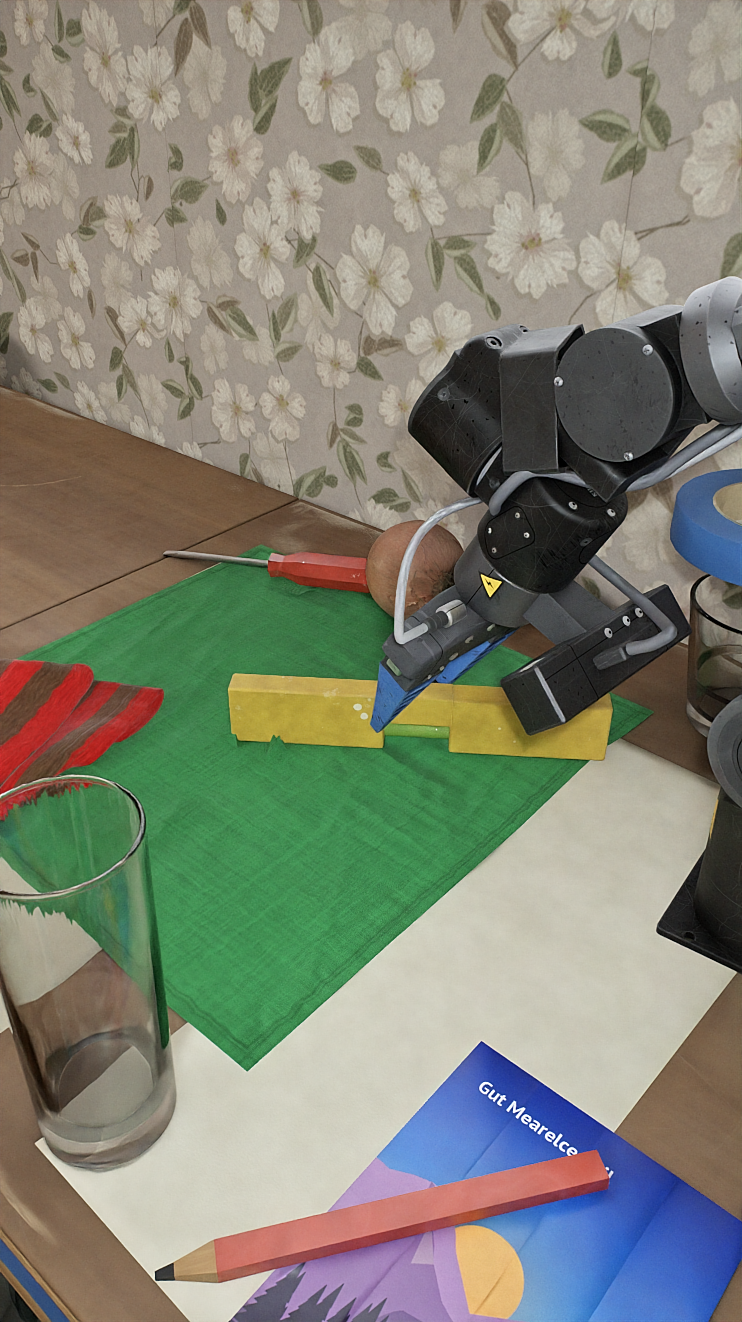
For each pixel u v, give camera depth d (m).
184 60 0.887
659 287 0.693
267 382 0.980
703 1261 0.384
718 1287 0.376
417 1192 0.395
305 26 0.794
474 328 0.802
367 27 0.759
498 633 0.574
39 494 0.964
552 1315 0.368
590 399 0.436
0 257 1.188
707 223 0.656
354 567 0.781
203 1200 0.402
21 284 1.182
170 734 0.650
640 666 0.515
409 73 0.751
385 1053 0.457
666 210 0.670
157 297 1.035
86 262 1.088
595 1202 0.401
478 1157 0.416
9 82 1.051
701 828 0.582
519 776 0.618
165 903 0.529
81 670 0.669
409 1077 0.447
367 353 0.884
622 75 0.654
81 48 0.964
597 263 0.715
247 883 0.542
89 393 1.182
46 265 1.136
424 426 0.506
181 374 1.059
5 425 1.116
